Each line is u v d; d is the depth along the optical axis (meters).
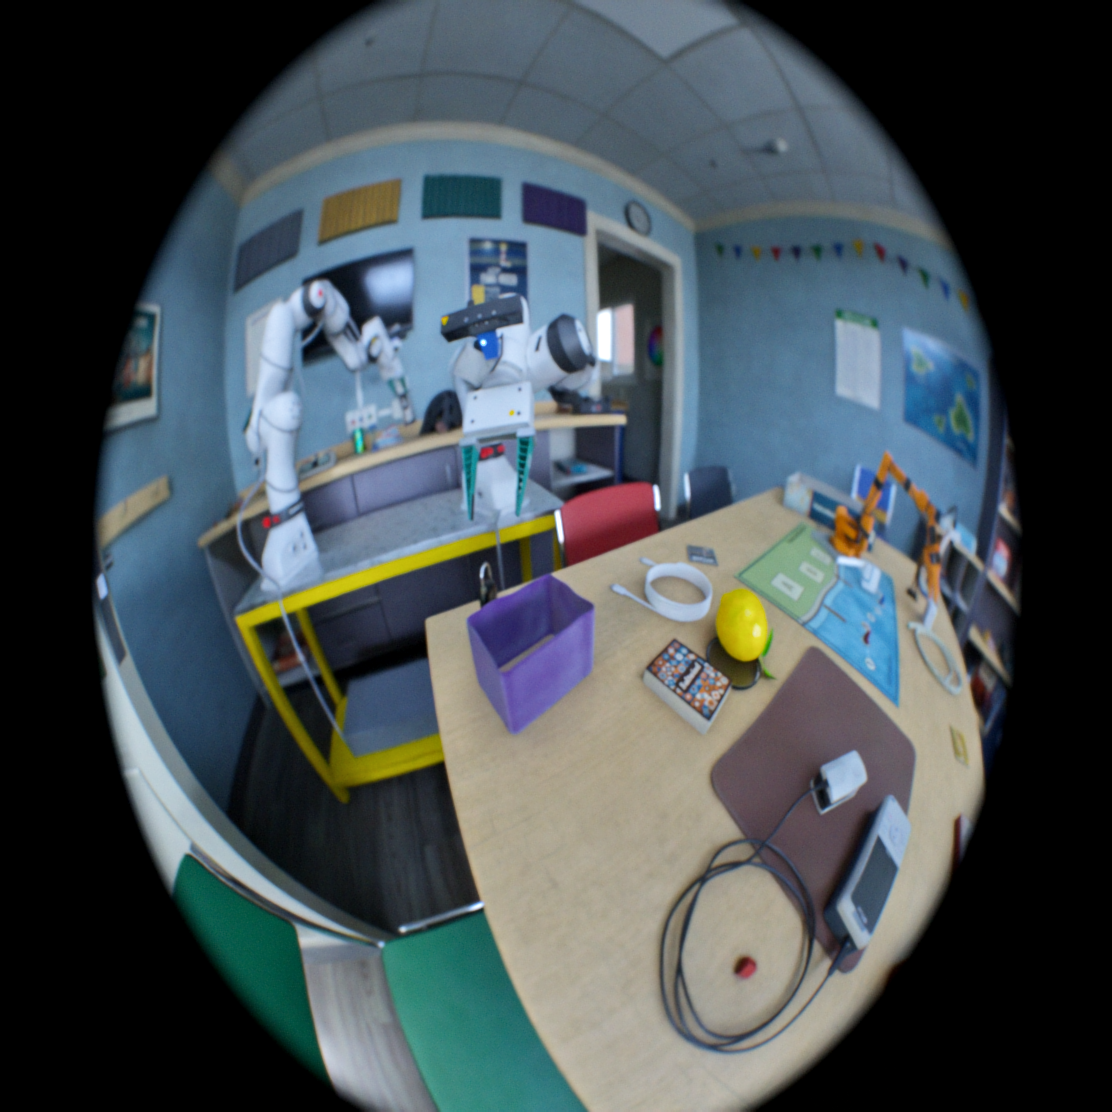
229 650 0.657
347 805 0.686
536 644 0.345
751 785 0.168
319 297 0.433
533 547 1.513
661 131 0.784
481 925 0.259
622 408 3.560
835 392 1.207
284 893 0.133
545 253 1.434
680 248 1.871
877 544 0.517
